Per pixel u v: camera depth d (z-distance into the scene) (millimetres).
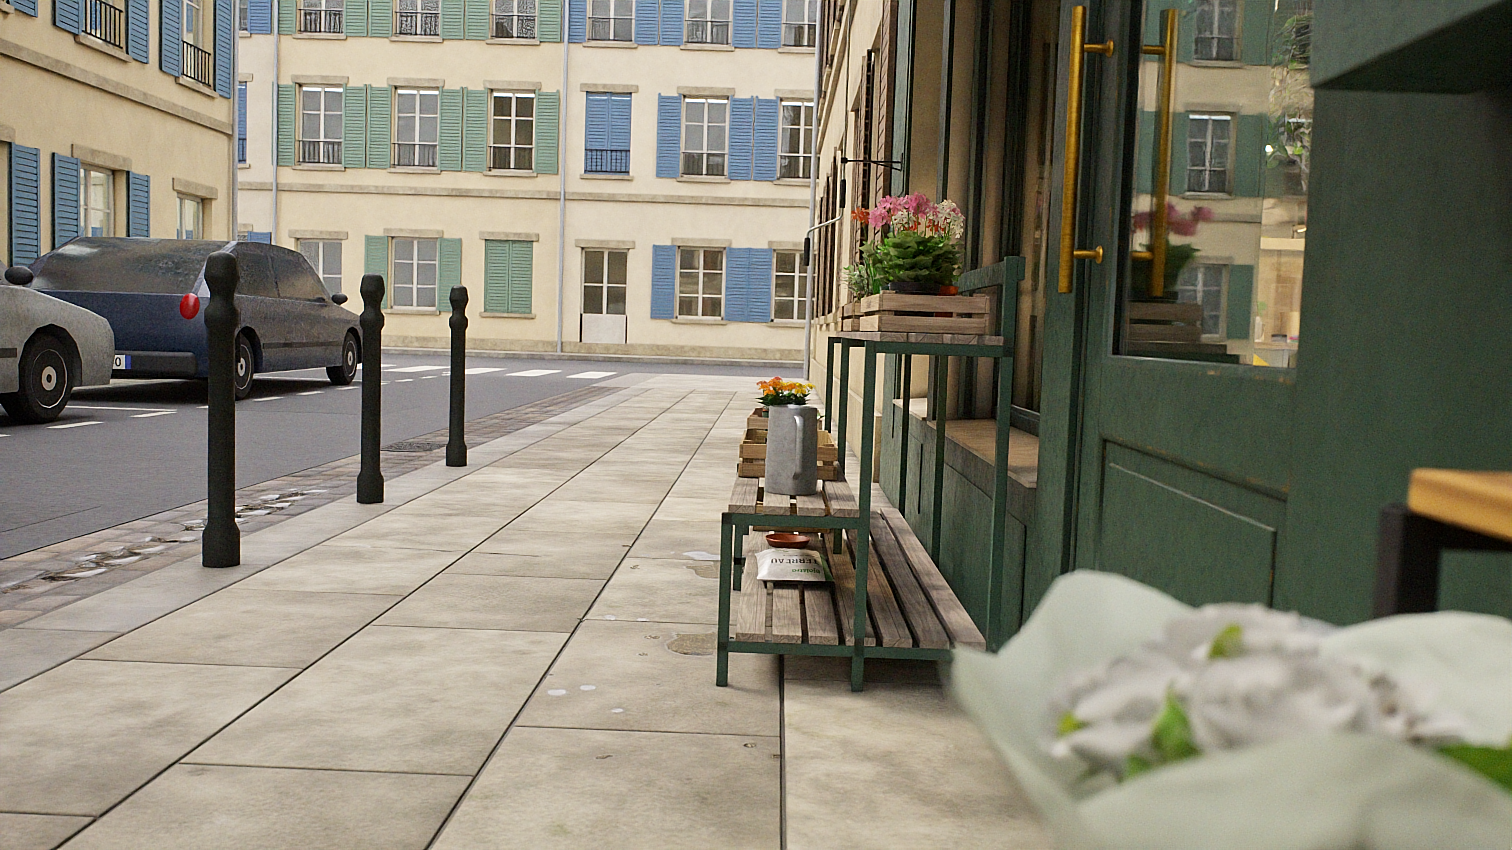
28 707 2303
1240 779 340
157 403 9899
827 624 2692
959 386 4104
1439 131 989
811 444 2760
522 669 2676
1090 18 2167
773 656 2858
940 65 5293
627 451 7377
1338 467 1148
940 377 3507
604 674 2661
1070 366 2215
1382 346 1072
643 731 2306
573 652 2831
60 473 5565
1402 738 411
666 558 4023
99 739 2146
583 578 3661
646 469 6489
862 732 2334
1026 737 488
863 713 2451
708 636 3022
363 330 4943
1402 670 511
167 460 6184
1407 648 515
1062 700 475
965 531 3309
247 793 1931
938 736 2324
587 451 7300
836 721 2395
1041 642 512
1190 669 460
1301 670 404
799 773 2107
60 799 1879
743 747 2226
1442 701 497
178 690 2440
